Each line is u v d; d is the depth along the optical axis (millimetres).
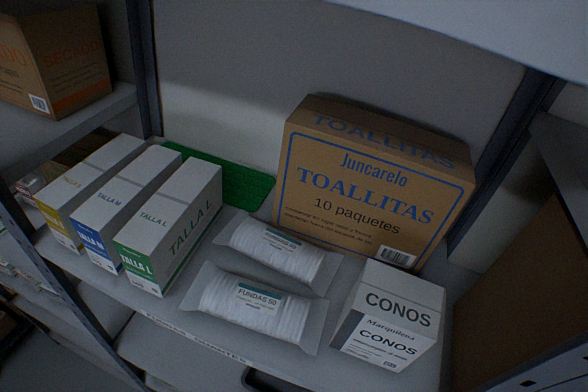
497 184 575
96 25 563
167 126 798
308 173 522
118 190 486
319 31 530
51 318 1266
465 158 484
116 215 452
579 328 296
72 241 488
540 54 109
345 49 536
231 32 582
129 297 482
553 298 349
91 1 624
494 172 539
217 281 493
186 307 489
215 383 891
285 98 640
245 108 687
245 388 895
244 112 695
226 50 611
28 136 522
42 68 497
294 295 536
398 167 460
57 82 535
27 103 570
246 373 854
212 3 553
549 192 556
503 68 458
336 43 535
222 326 476
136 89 699
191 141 804
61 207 443
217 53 621
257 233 576
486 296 522
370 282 421
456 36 118
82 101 609
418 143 490
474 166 588
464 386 472
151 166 539
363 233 567
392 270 440
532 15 102
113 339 927
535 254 418
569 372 224
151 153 564
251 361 448
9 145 496
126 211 474
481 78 482
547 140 392
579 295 310
